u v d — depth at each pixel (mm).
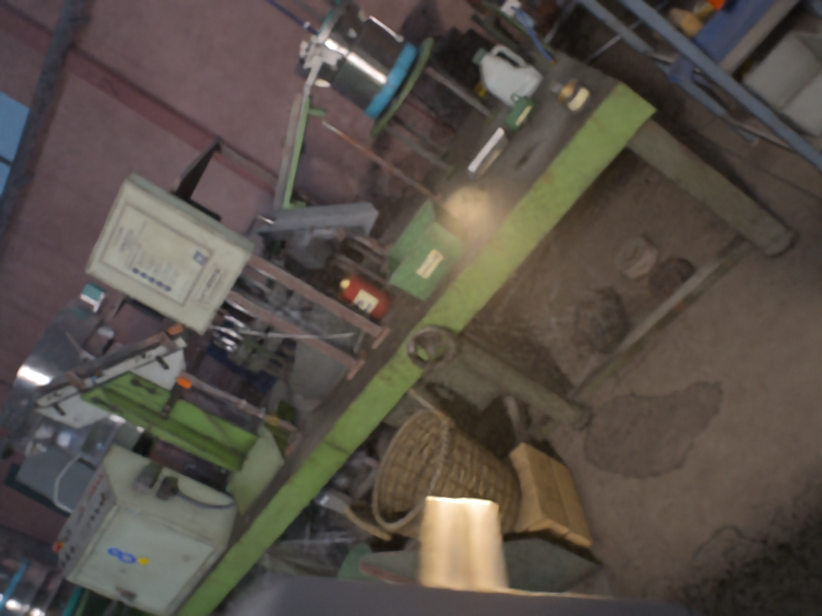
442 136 4456
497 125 1932
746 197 1459
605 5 3547
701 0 1591
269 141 4538
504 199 1555
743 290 1583
